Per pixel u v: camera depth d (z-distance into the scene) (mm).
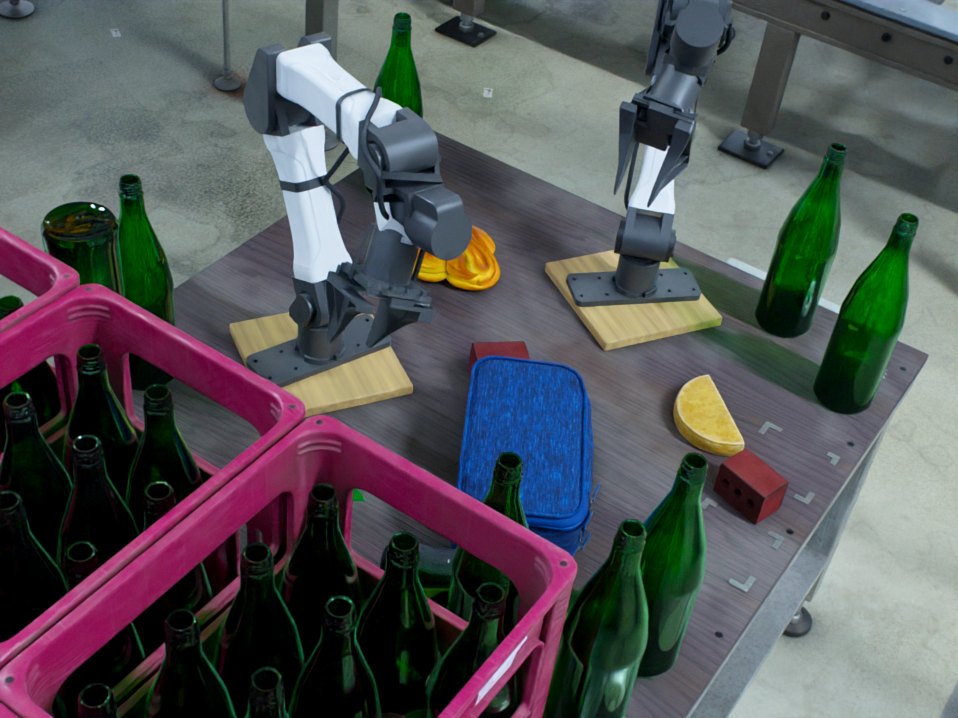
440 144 2310
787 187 3520
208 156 3369
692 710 1538
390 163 1443
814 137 3731
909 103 3934
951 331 3112
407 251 1507
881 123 3828
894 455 2771
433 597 1560
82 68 3635
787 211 3432
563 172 3471
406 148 1452
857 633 2405
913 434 2827
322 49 1586
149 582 1124
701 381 1852
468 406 1662
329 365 1813
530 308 1988
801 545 1691
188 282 1958
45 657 1041
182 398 1772
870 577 2509
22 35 3740
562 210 2192
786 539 1683
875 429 1857
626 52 4007
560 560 1149
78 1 3921
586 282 2006
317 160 1671
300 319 1754
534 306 1993
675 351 1944
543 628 1163
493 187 2224
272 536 1342
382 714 1277
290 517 1303
